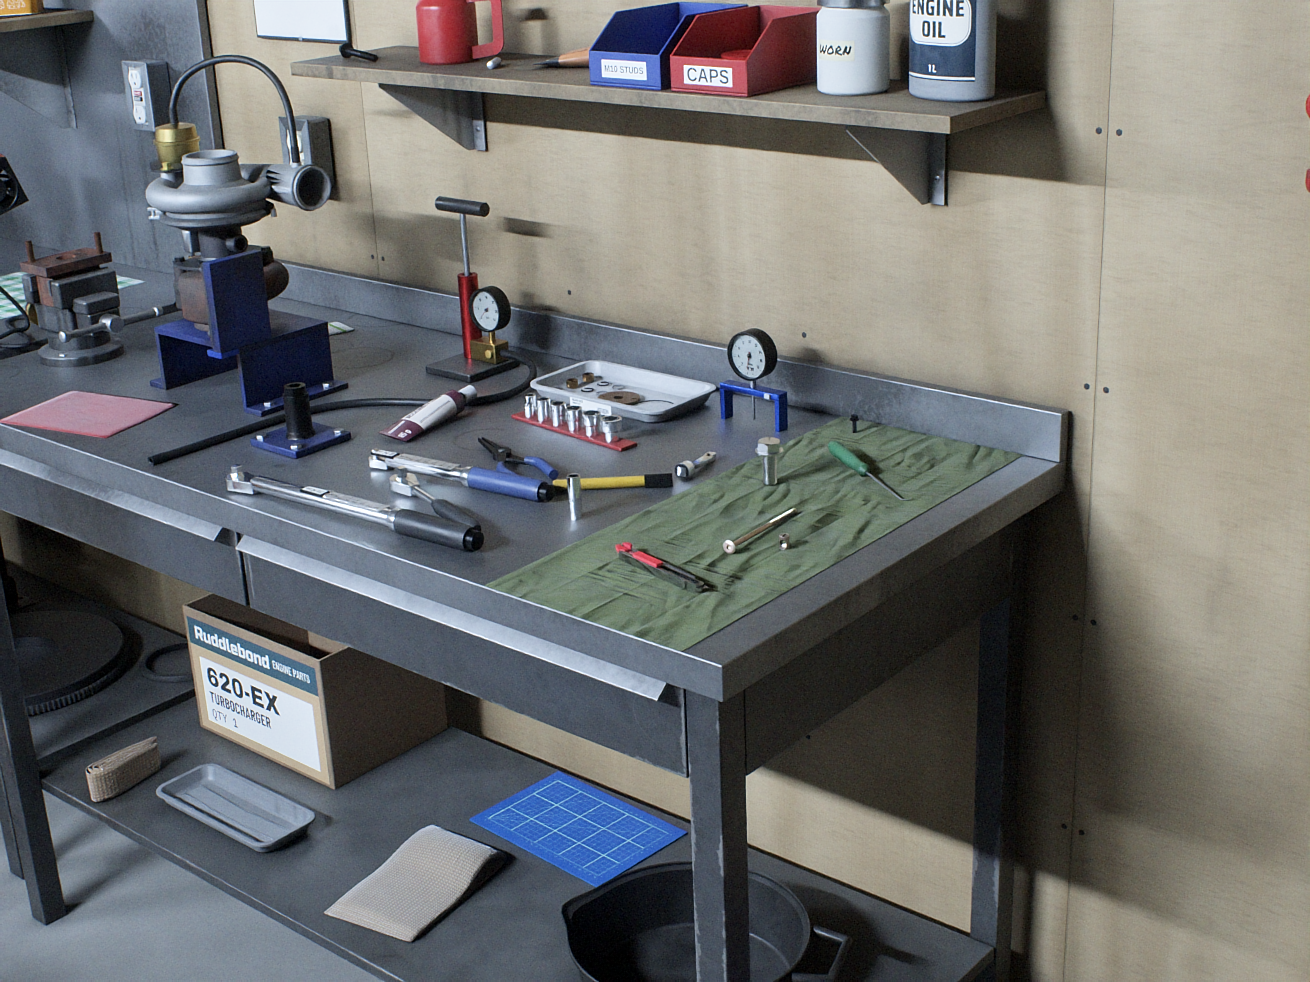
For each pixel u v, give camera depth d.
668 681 1.623
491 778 2.681
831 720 2.401
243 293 2.267
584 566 1.791
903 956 2.223
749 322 2.283
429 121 2.429
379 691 2.697
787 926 2.210
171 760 2.770
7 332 2.695
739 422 2.198
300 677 2.631
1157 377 1.930
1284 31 1.726
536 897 2.378
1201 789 2.052
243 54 2.791
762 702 1.690
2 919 2.809
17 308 2.716
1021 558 2.059
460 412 2.265
